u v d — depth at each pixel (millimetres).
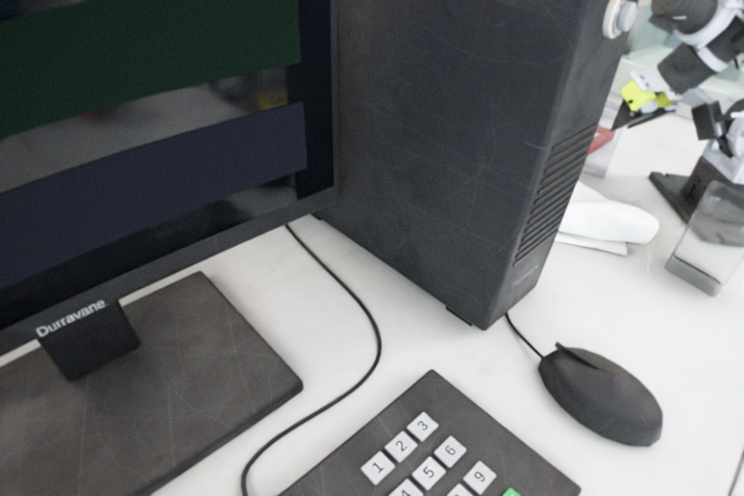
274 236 462
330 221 464
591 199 529
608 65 250
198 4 198
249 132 259
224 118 243
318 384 319
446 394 298
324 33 259
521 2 214
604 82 259
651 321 381
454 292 361
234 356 319
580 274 431
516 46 228
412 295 398
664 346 358
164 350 320
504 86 245
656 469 270
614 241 473
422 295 398
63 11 159
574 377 300
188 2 195
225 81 231
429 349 349
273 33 235
